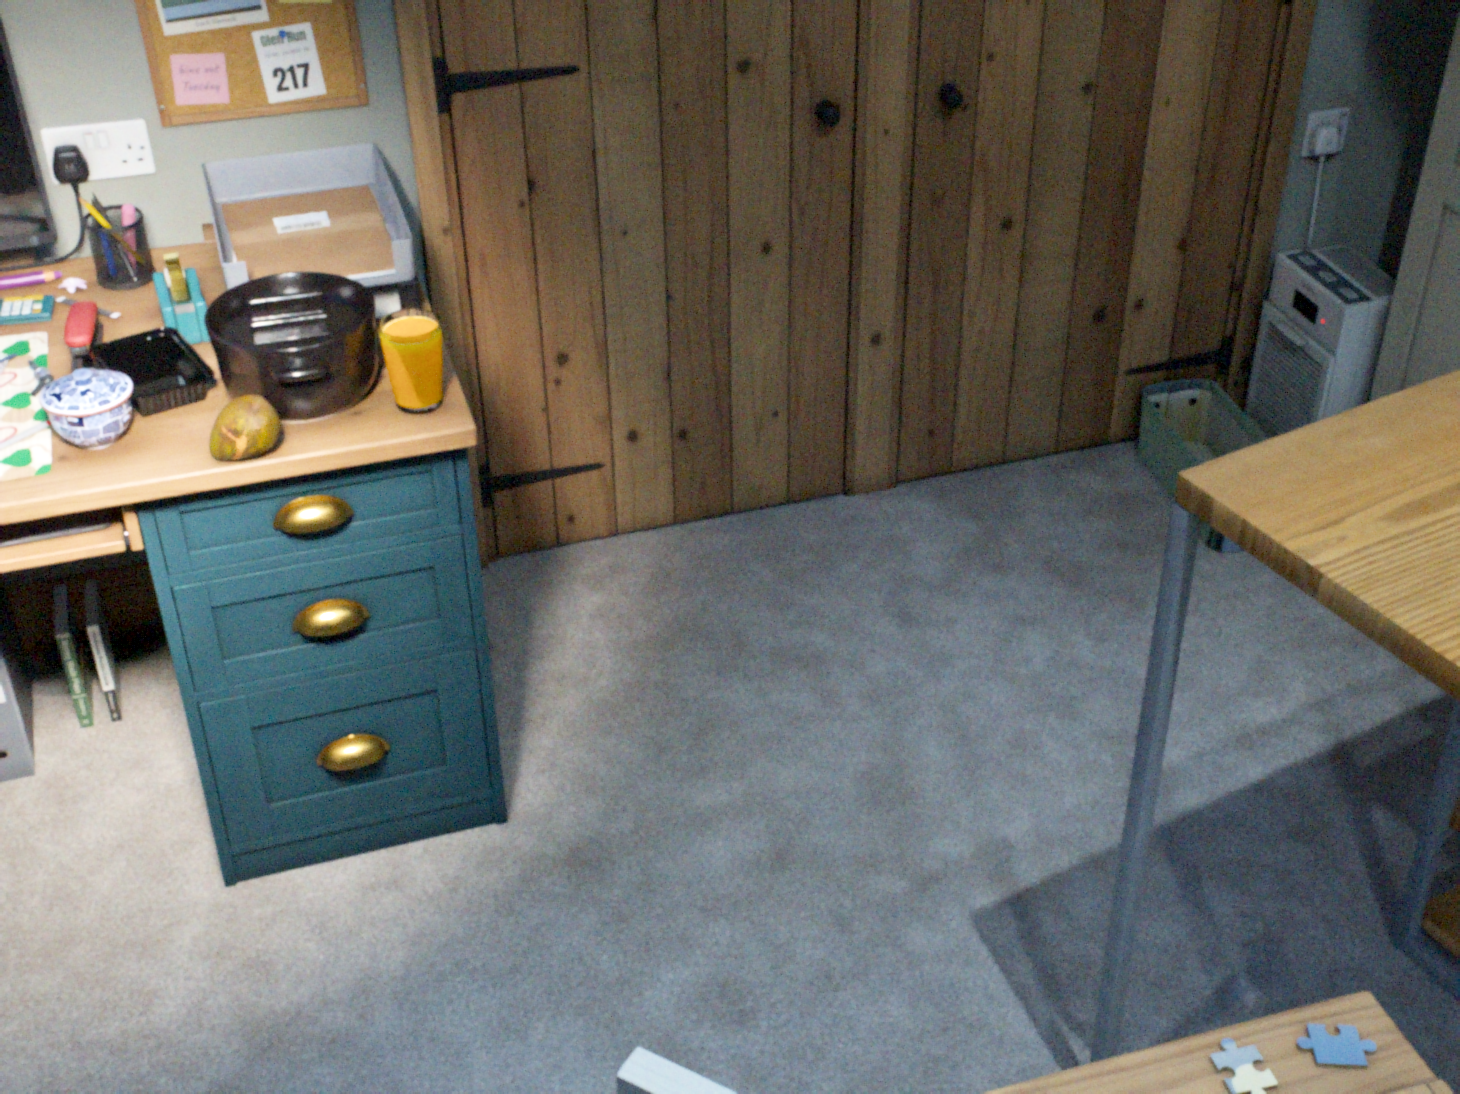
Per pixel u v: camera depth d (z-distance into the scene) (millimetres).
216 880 2752
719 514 3499
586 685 3110
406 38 2804
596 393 3266
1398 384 3345
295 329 2372
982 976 2589
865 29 3041
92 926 2682
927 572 3368
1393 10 3348
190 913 2699
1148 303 3538
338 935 2661
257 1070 2471
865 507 3541
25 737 2912
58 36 2671
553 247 3084
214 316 2404
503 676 3131
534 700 3079
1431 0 3362
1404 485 1827
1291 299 3507
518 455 3287
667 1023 2525
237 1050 2498
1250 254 3535
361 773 2707
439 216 2977
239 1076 2464
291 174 2799
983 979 2585
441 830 2814
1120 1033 2509
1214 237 3500
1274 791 2893
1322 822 2838
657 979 2588
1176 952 2625
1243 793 2889
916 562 3393
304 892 2730
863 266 3291
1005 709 3054
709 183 3108
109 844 2816
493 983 2585
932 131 3186
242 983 2591
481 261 3057
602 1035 2509
